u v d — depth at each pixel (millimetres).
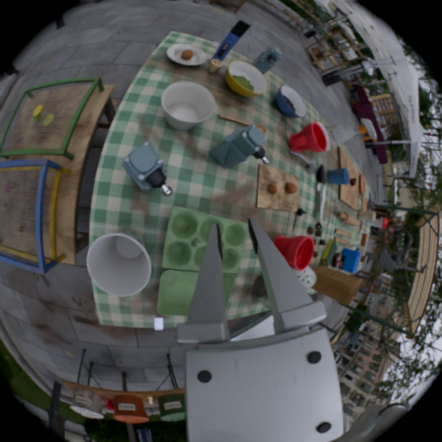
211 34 721
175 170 256
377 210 2350
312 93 1464
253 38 909
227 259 323
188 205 277
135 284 168
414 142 1181
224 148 230
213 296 89
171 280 281
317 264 522
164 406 519
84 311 739
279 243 366
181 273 287
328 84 1603
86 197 699
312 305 68
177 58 194
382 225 747
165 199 257
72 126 248
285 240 352
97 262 150
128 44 470
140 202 239
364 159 2860
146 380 1016
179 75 214
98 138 660
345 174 438
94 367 745
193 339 67
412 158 1725
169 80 210
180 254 279
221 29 729
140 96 196
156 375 1060
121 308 243
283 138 353
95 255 145
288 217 396
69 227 358
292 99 327
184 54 183
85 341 728
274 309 83
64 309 652
